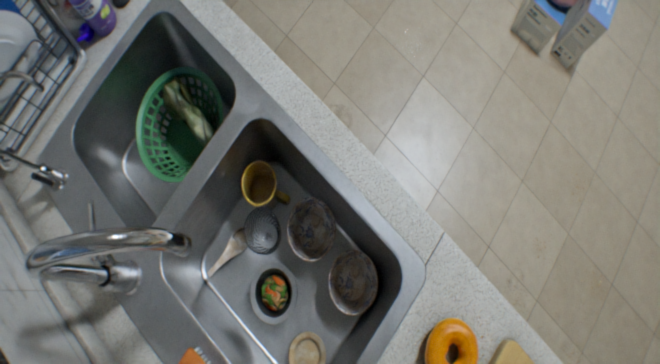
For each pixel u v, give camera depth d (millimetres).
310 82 1628
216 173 721
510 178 1550
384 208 692
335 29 1672
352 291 848
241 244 877
